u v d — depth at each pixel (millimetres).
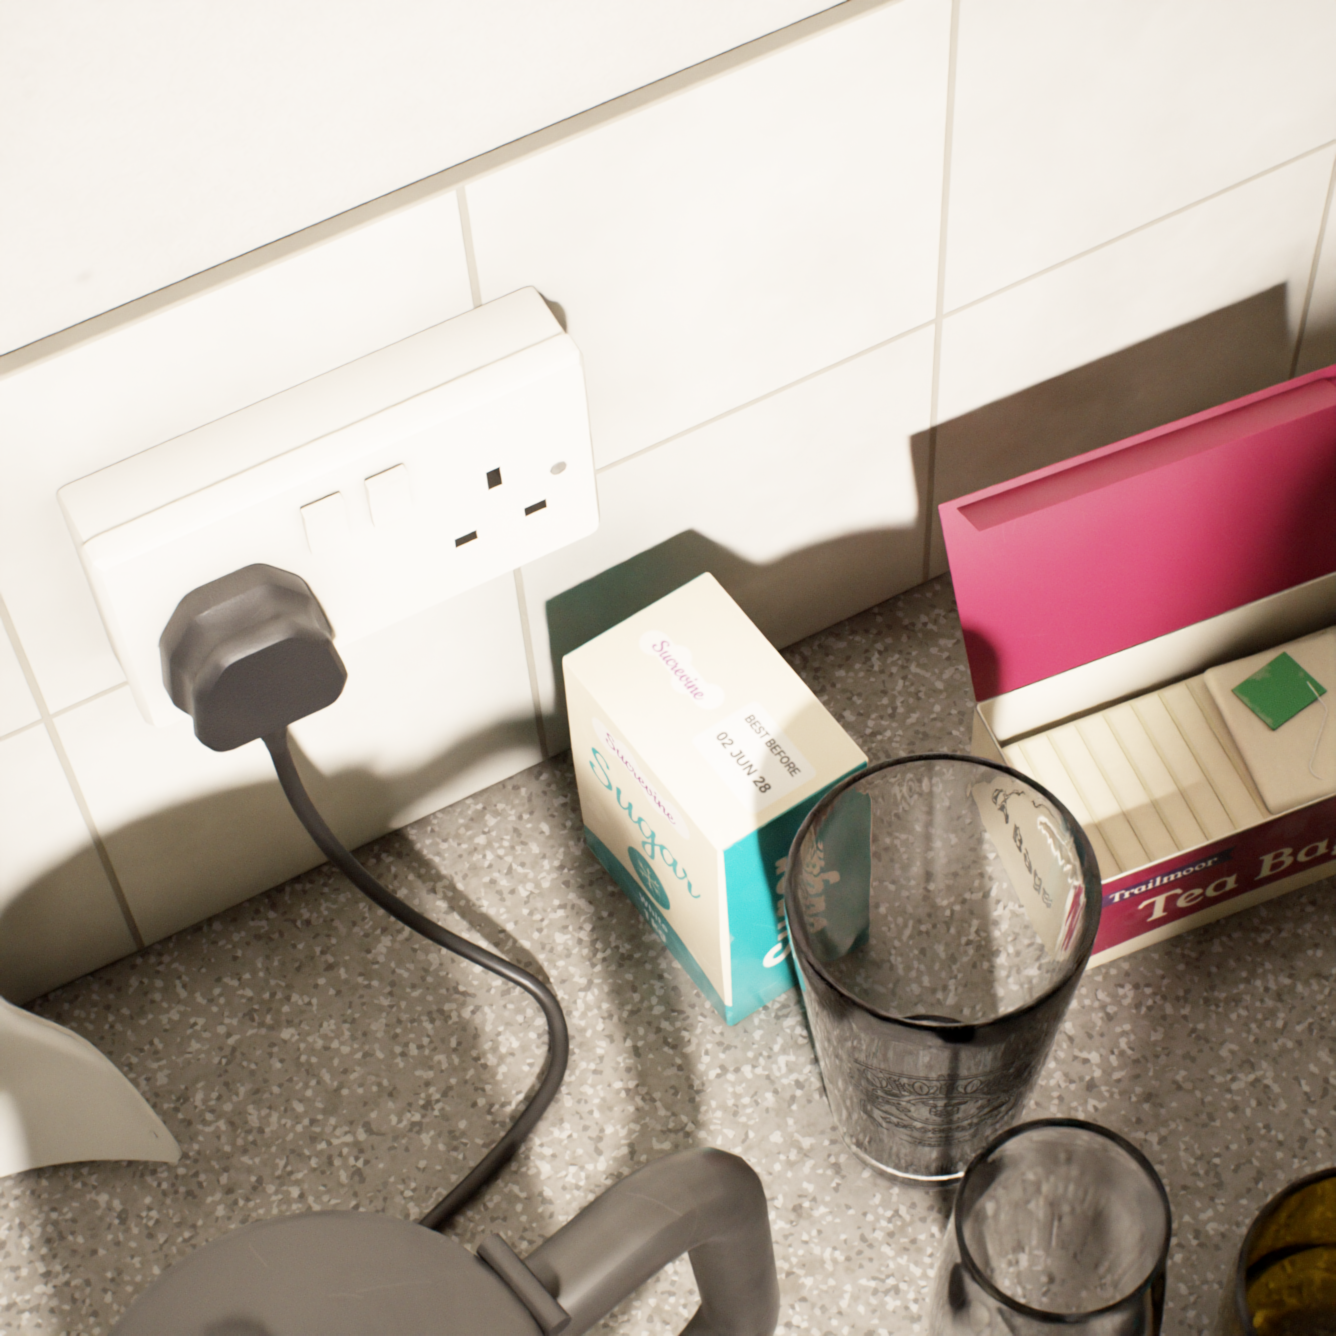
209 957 1034
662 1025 1014
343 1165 992
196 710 843
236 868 1025
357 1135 998
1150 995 1012
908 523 1062
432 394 839
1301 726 1015
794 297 926
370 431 833
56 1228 985
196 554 829
